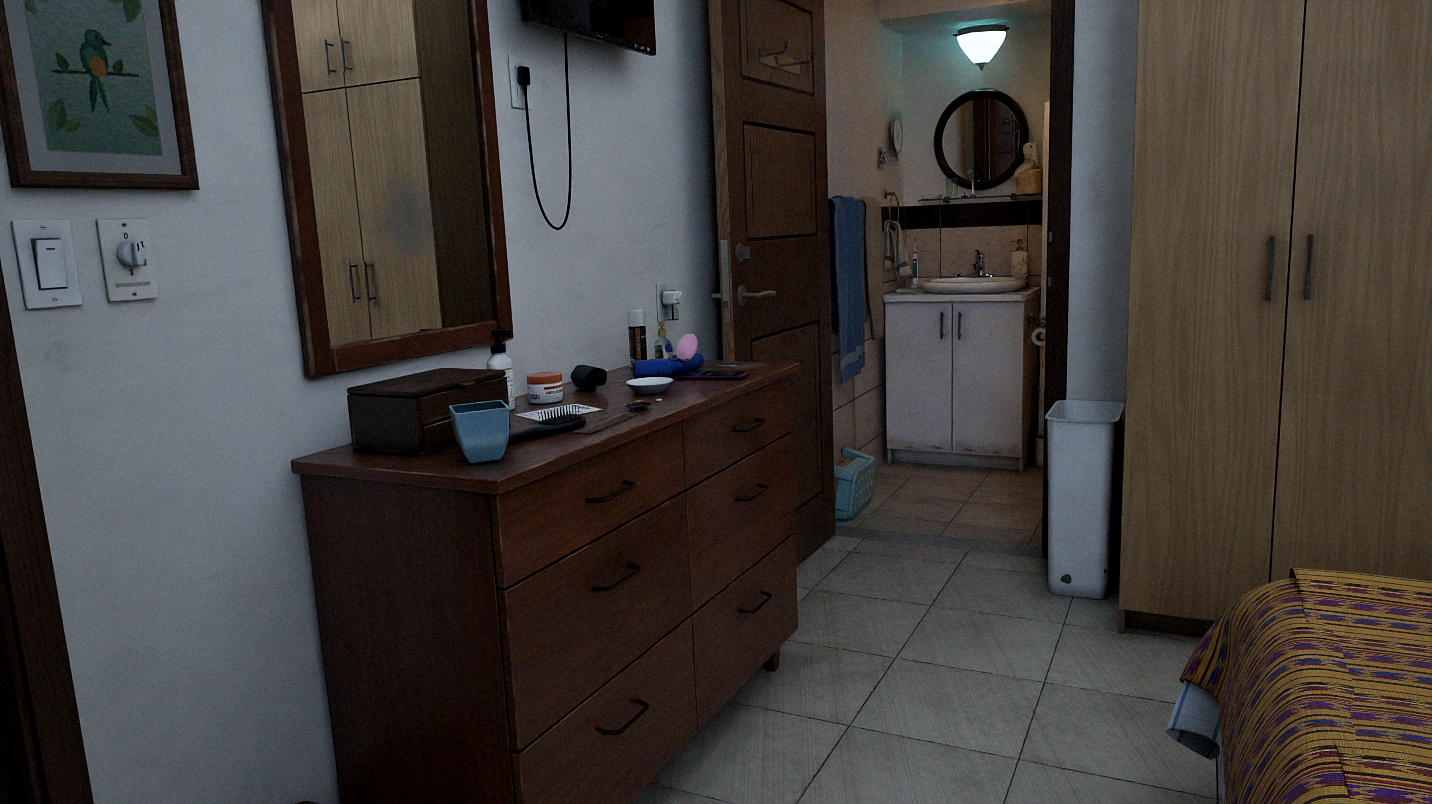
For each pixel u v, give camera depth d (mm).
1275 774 1207
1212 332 2542
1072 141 3155
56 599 1327
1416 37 2246
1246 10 2383
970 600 3089
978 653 2715
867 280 4241
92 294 1366
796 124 3255
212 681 1560
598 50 2468
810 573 3385
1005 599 3085
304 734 1728
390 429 1647
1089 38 3080
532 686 1584
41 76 1284
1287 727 1268
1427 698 1279
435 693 1619
